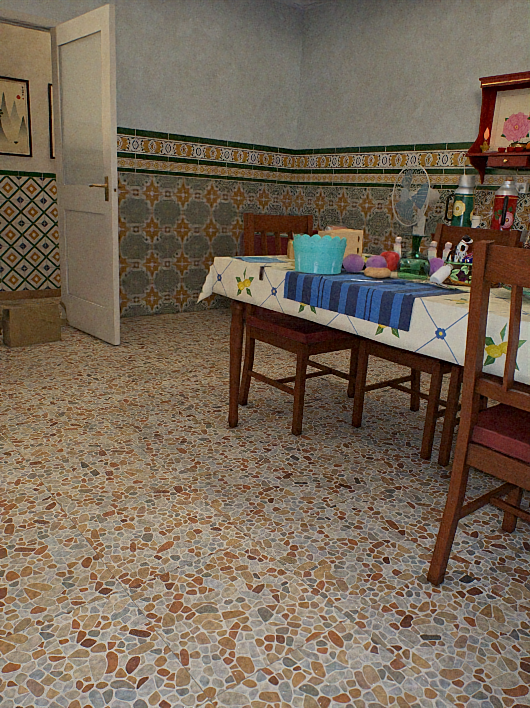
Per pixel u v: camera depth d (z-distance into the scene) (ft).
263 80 15.907
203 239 15.944
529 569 5.326
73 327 13.625
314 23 15.929
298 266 6.522
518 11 11.455
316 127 16.396
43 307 11.957
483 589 5.009
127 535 5.510
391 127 14.318
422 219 12.864
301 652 4.195
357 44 14.825
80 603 4.562
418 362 7.436
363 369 8.226
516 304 4.056
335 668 4.066
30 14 11.893
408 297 5.191
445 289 5.799
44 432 7.712
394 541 5.662
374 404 9.532
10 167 15.668
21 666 3.922
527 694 3.925
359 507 6.264
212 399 9.335
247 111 15.835
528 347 4.339
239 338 7.851
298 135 17.032
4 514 5.735
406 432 8.424
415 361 7.472
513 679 4.048
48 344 12.033
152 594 4.716
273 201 17.143
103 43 10.706
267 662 4.086
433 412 7.330
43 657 4.010
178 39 14.083
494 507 6.419
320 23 15.750
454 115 12.896
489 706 3.814
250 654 4.150
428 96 13.362
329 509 6.189
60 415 8.320
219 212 16.051
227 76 15.180
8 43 14.884
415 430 8.519
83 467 6.806
